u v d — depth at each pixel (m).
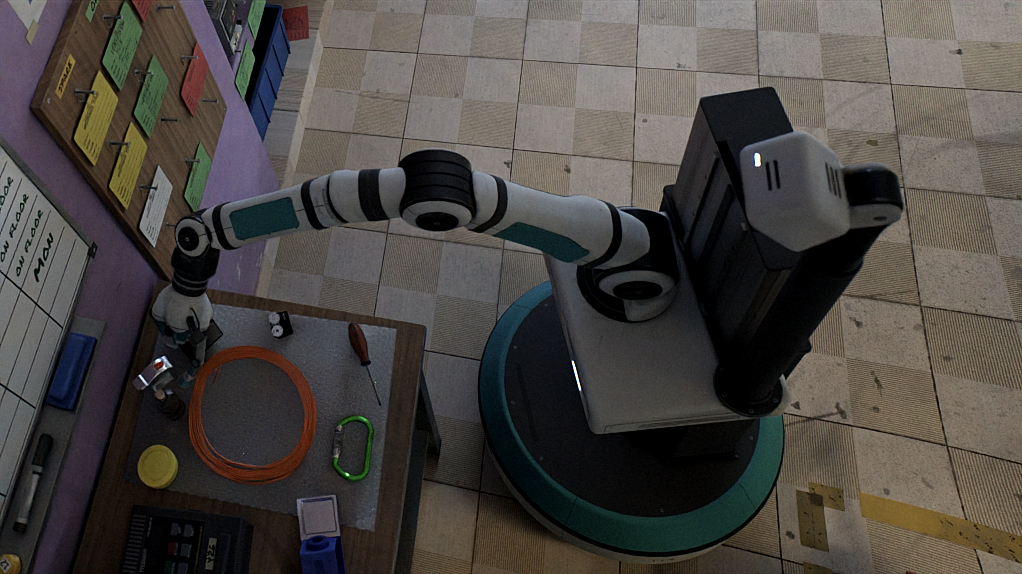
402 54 2.986
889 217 0.909
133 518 1.635
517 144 2.725
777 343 1.219
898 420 2.148
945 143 2.445
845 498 2.093
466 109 2.826
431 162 1.335
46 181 1.468
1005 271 2.263
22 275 1.395
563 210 1.383
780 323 1.179
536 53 2.872
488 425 2.152
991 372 2.164
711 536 1.936
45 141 1.455
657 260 1.409
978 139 2.433
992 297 2.240
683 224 1.565
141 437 1.722
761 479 1.949
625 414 1.454
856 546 2.047
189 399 1.738
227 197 2.296
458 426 2.357
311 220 1.416
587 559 2.142
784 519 2.096
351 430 1.640
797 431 2.178
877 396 2.180
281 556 1.562
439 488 2.293
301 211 1.426
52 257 1.475
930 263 2.303
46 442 1.433
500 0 3.008
